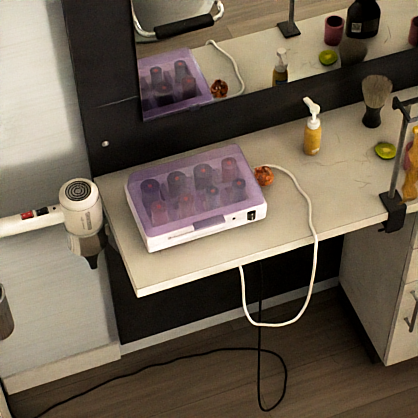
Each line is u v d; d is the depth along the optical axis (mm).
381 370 3036
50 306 2762
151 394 2998
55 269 2647
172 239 2234
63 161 2351
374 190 2349
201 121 2371
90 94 2182
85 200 2226
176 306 2929
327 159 2408
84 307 2822
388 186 2356
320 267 3046
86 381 3027
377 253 2730
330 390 2998
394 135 2450
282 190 2353
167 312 2936
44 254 2584
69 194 2237
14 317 2742
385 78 2394
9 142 2245
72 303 2788
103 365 3059
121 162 2381
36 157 2310
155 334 3004
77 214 2236
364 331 3033
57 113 2230
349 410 2958
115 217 2312
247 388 3006
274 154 2419
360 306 2995
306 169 2390
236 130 2439
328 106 2493
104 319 2901
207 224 2213
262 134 2458
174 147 2407
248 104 2384
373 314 2904
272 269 2961
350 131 2460
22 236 2501
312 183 2364
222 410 2964
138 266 2230
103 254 2671
